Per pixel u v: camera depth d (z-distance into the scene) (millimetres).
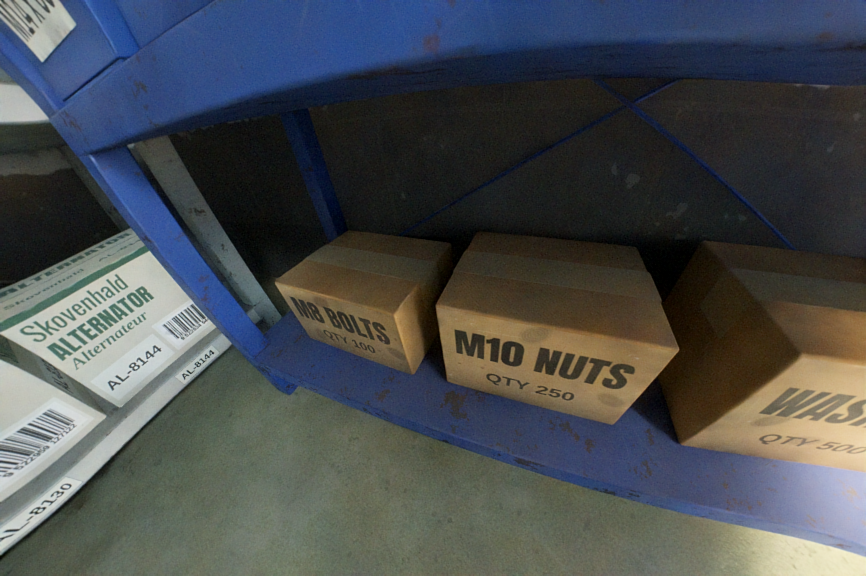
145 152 292
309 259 358
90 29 102
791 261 209
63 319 246
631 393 218
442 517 299
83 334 266
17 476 221
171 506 307
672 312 286
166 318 359
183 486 329
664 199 308
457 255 481
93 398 321
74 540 266
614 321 198
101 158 185
